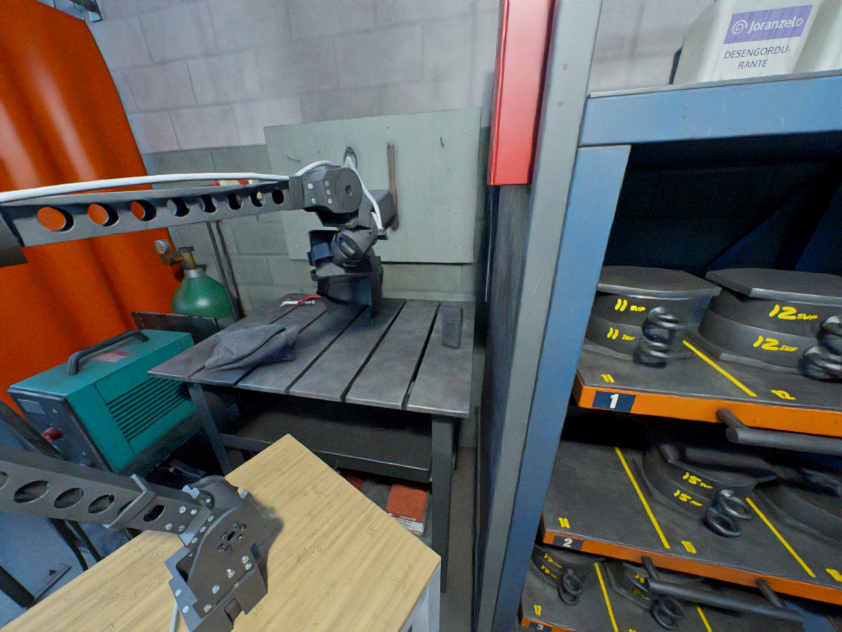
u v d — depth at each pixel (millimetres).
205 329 1108
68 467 264
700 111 326
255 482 607
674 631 787
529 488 615
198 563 342
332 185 402
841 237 886
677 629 791
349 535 508
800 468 699
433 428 705
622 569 851
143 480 319
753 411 450
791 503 649
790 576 567
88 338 1144
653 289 498
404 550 484
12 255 206
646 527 656
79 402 791
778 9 596
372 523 525
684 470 654
